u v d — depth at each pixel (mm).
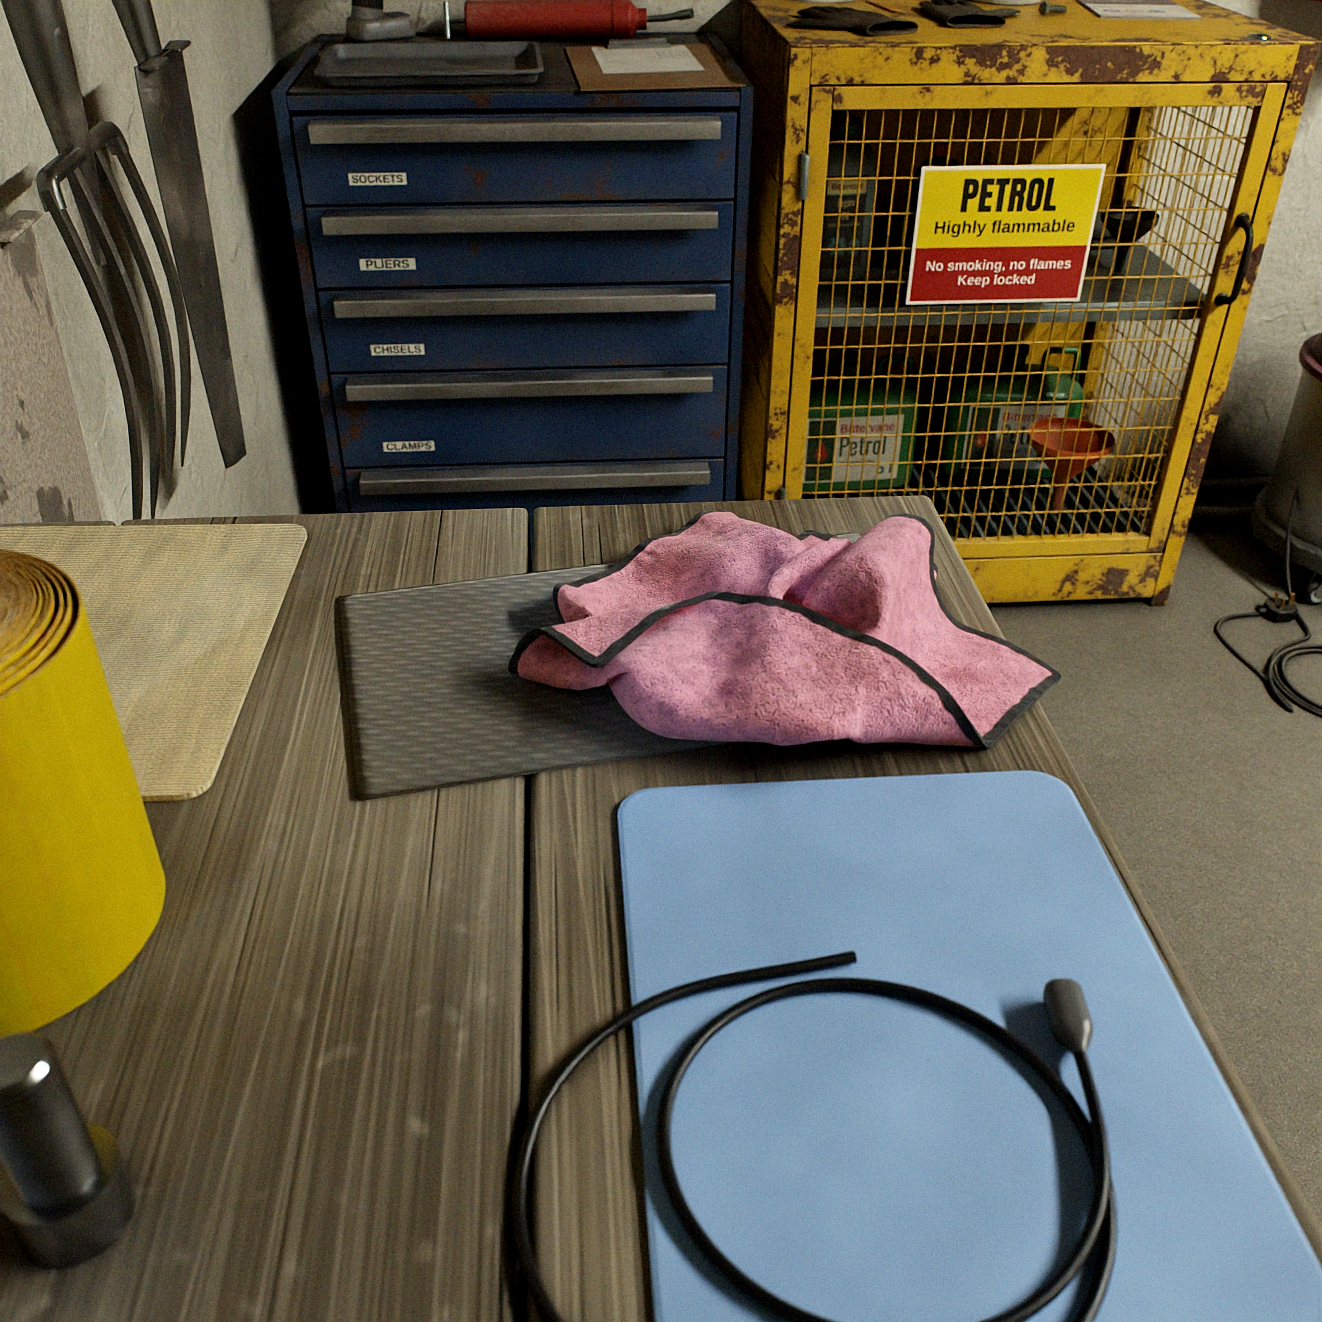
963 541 2188
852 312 1983
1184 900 1693
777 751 509
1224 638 2195
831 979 406
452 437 2034
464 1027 397
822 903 439
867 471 2375
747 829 469
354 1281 330
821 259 2053
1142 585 2261
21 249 840
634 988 407
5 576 393
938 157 2014
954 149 2285
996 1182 352
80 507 934
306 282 1879
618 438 2058
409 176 1802
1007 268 1914
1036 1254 335
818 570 555
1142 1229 341
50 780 365
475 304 1880
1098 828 474
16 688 346
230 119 1787
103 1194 328
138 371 1358
